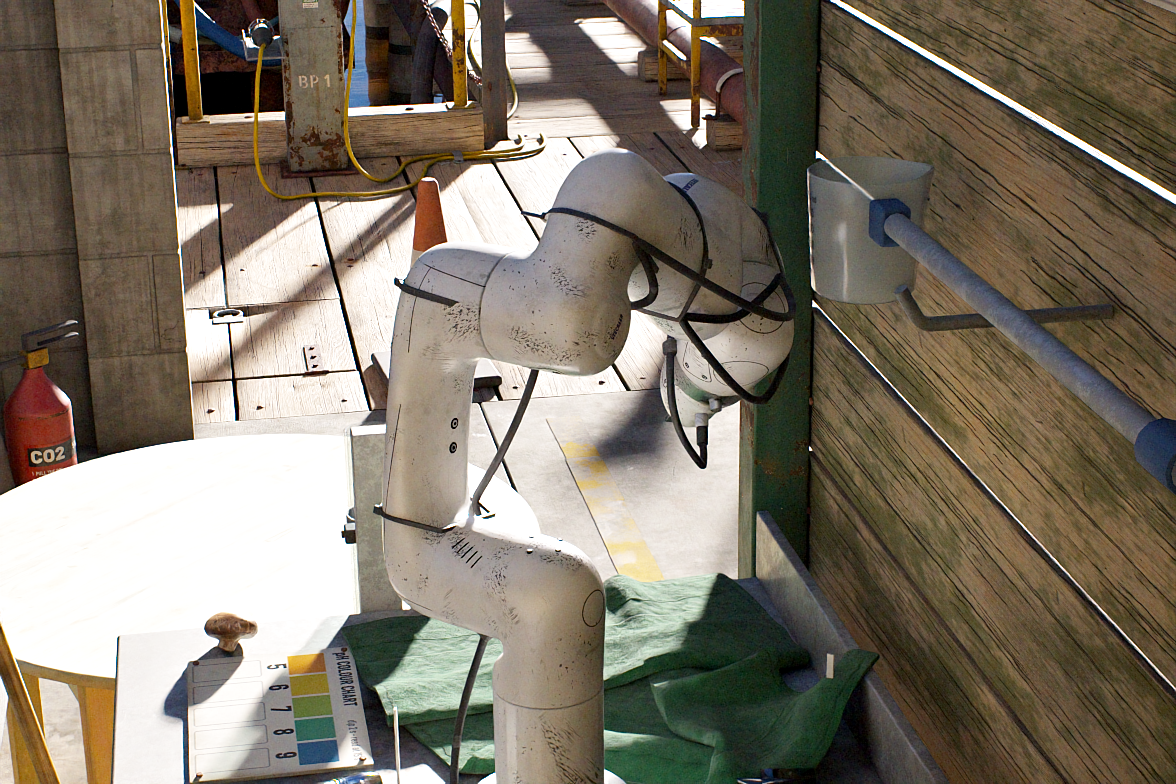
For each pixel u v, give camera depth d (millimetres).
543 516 4569
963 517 1756
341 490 3403
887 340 1923
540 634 1503
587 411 5159
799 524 2222
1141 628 1425
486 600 1518
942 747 1853
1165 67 1328
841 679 1786
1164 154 1339
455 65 7562
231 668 1959
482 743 1824
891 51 1850
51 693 3848
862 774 1776
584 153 7582
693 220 1543
